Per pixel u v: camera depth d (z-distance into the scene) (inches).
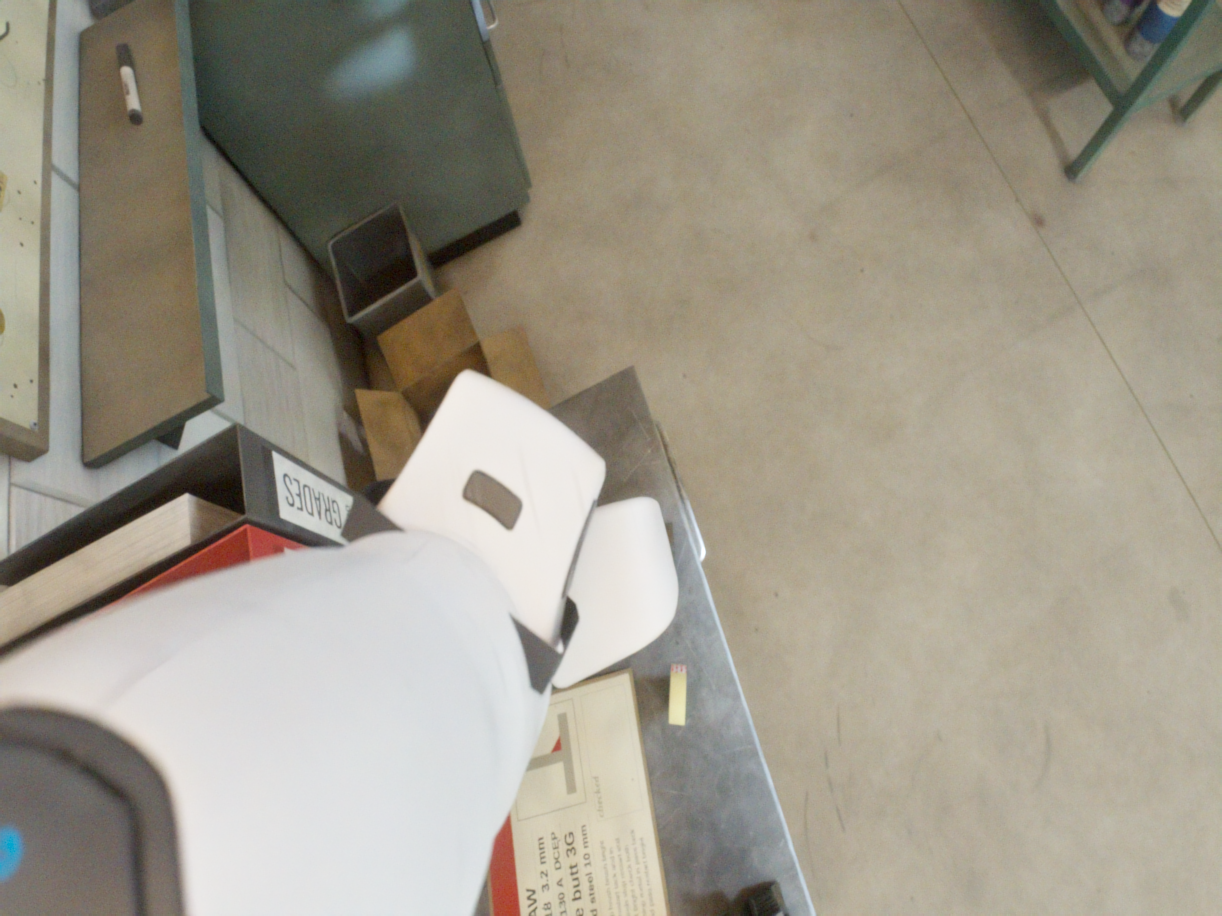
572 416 33.08
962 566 56.65
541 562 7.67
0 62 28.05
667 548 11.29
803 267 66.91
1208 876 47.79
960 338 62.60
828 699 55.02
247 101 47.35
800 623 57.06
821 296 65.72
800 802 53.08
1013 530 56.95
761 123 72.70
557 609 7.75
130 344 29.48
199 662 3.12
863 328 64.16
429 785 3.94
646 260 69.49
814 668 55.86
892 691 54.55
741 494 61.00
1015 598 55.35
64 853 2.38
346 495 27.72
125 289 30.45
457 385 8.19
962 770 52.21
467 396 8.15
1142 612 53.74
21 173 27.80
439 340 60.21
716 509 60.90
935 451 59.81
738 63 75.54
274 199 55.13
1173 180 64.47
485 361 64.03
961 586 56.19
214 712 2.95
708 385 64.53
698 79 75.60
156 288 30.22
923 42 73.13
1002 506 57.65
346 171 56.05
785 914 25.77
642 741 28.21
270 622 3.66
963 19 73.36
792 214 68.85
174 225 31.19
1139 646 53.05
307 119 50.57
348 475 56.64
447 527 7.64
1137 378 59.32
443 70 52.30
